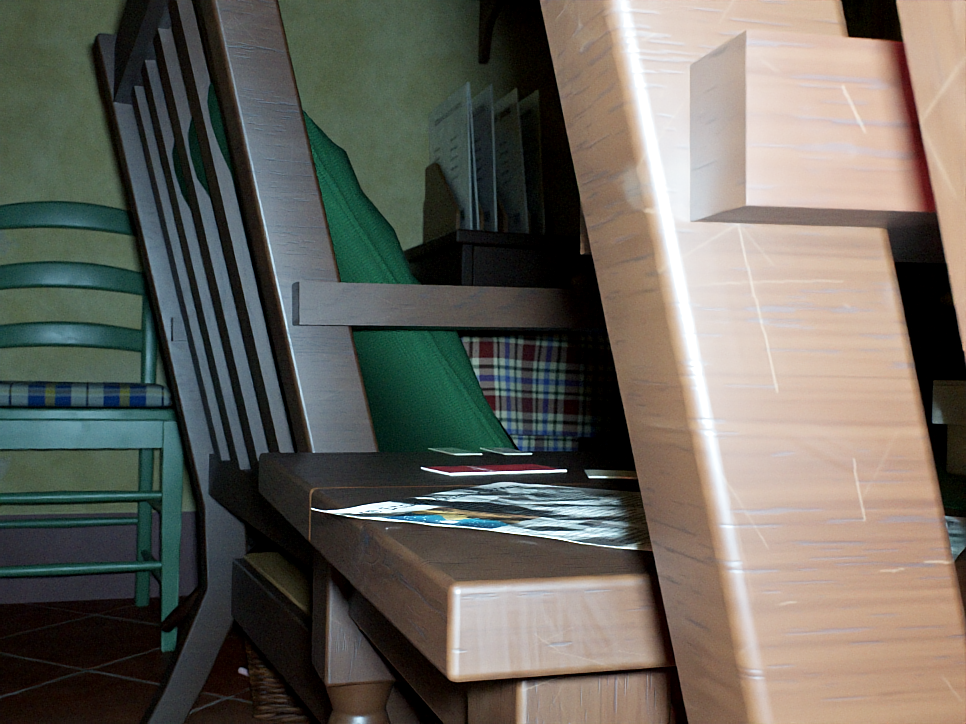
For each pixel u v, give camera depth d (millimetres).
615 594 286
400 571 321
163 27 985
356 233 844
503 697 322
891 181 179
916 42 146
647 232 196
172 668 1309
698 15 193
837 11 201
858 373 202
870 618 202
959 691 207
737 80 176
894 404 204
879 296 203
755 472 197
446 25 2682
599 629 285
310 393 728
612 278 217
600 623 285
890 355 203
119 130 1277
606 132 204
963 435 606
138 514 2345
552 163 2772
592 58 202
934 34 142
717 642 206
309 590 1129
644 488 225
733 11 195
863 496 202
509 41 2734
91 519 2322
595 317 789
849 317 201
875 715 203
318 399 730
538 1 2698
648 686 323
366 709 620
